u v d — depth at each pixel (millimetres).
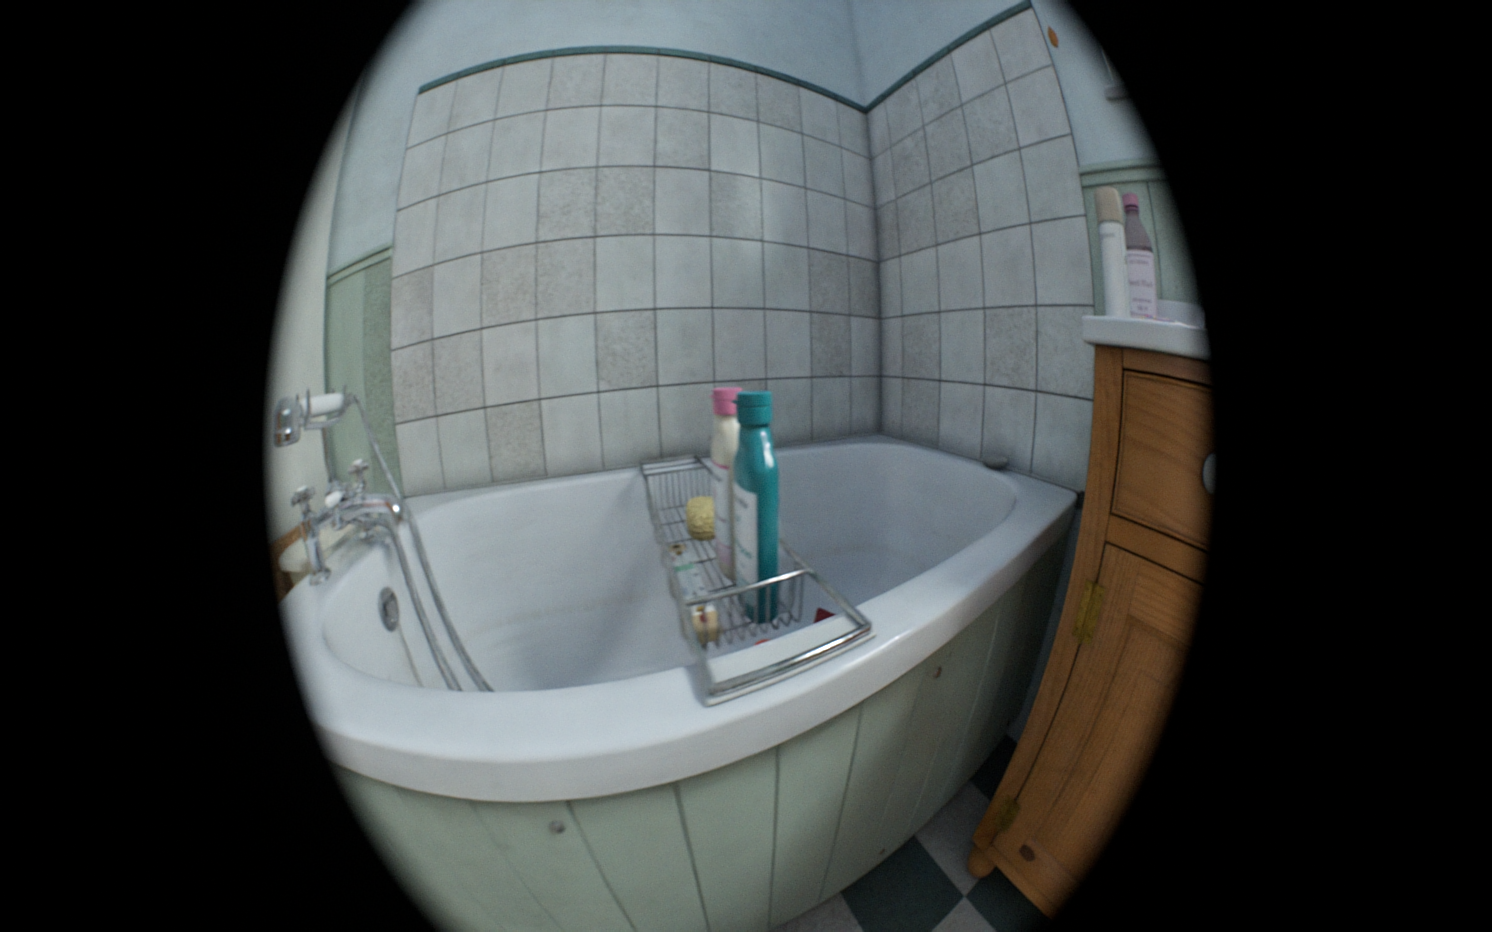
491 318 669
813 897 352
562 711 203
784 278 926
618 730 196
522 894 183
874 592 977
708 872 256
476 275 637
